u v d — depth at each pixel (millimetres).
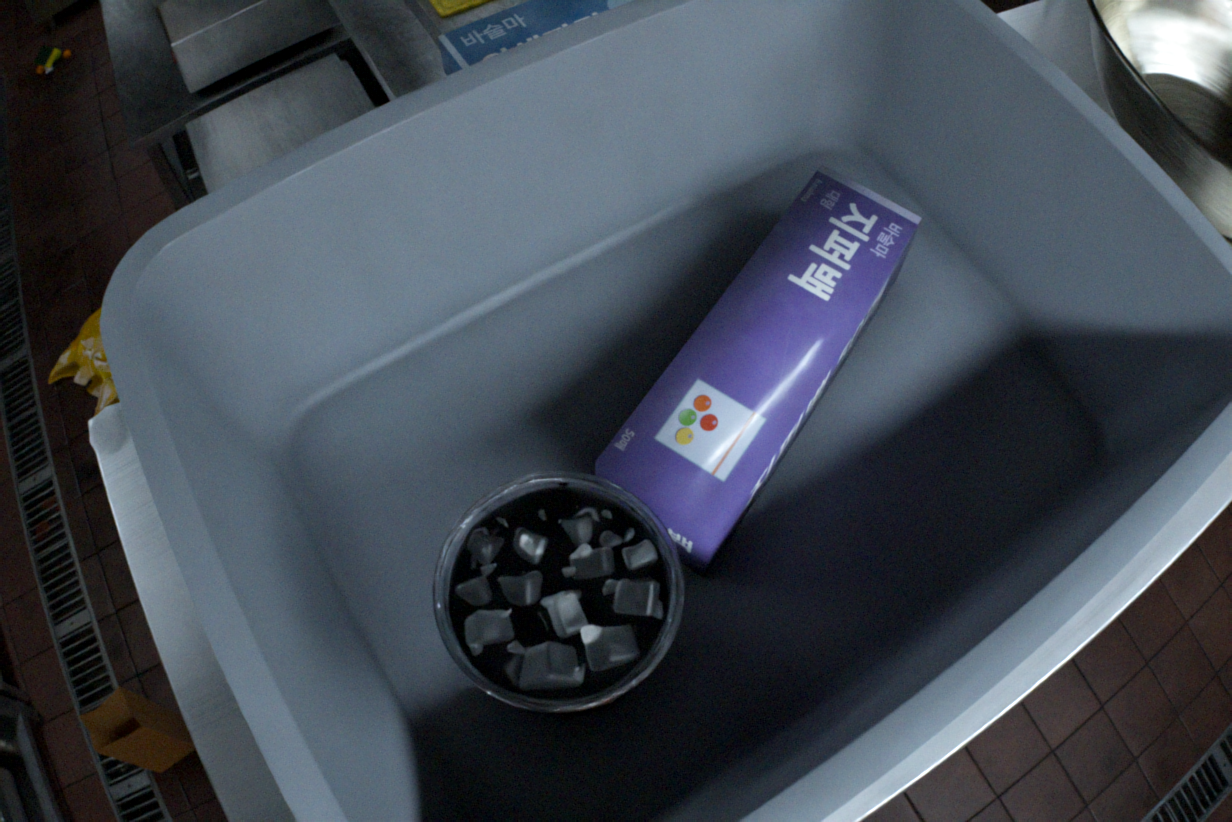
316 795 299
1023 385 553
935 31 527
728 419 469
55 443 2520
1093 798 2033
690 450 462
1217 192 538
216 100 2010
